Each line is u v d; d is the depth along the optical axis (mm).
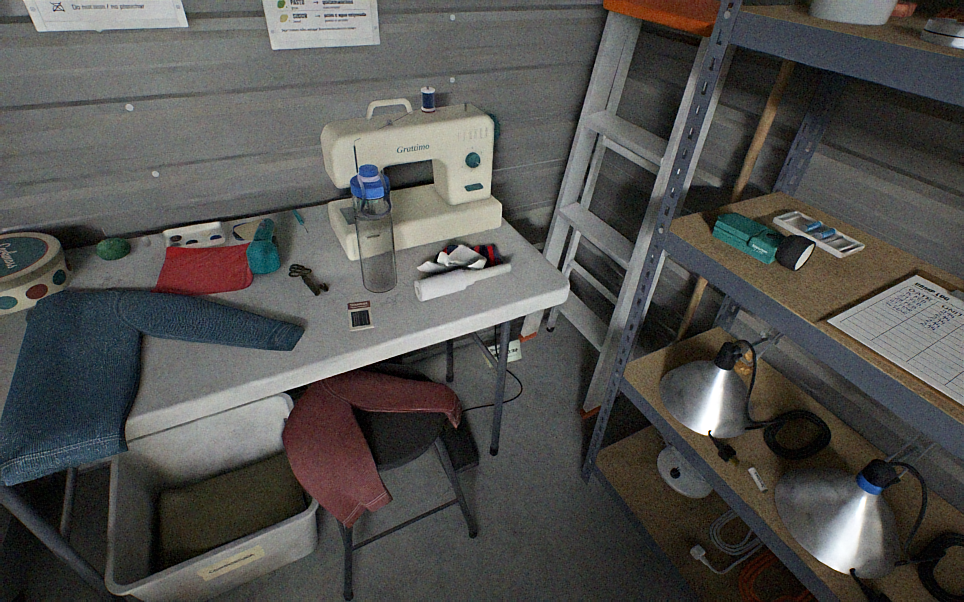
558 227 1721
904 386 674
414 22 1237
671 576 1272
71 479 1063
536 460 1607
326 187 1353
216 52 1065
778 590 1218
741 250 926
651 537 1307
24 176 1029
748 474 1034
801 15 732
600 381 1663
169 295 991
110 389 795
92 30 967
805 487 952
